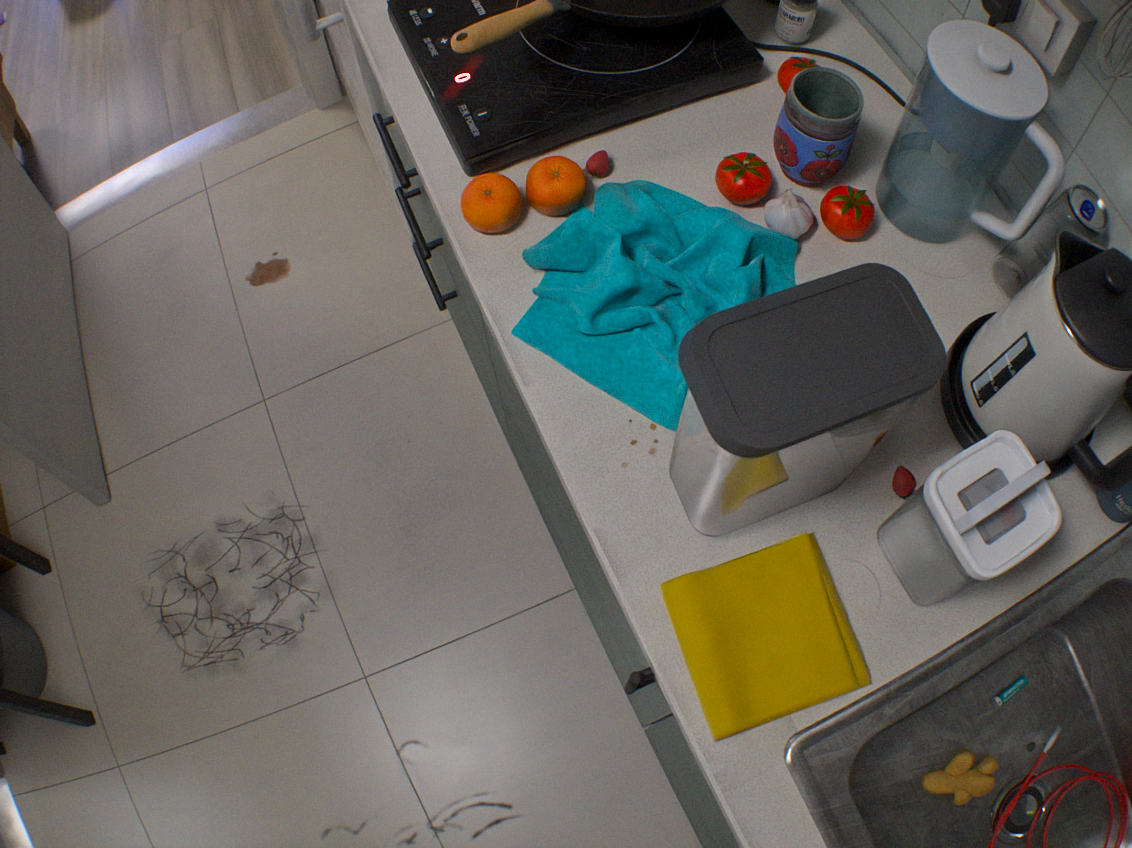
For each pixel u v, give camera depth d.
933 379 0.584
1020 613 0.779
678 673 0.771
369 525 1.689
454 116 0.928
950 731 0.914
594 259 0.890
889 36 1.018
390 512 1.698
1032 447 0.780
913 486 0.809
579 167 0.910
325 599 1.637
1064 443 0.765
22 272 1.546
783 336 0.597
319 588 1.645
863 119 0.985
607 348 0.876
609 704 1.573
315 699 1.569
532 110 0.930
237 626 1.615
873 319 0.601
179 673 1.577
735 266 0.876
